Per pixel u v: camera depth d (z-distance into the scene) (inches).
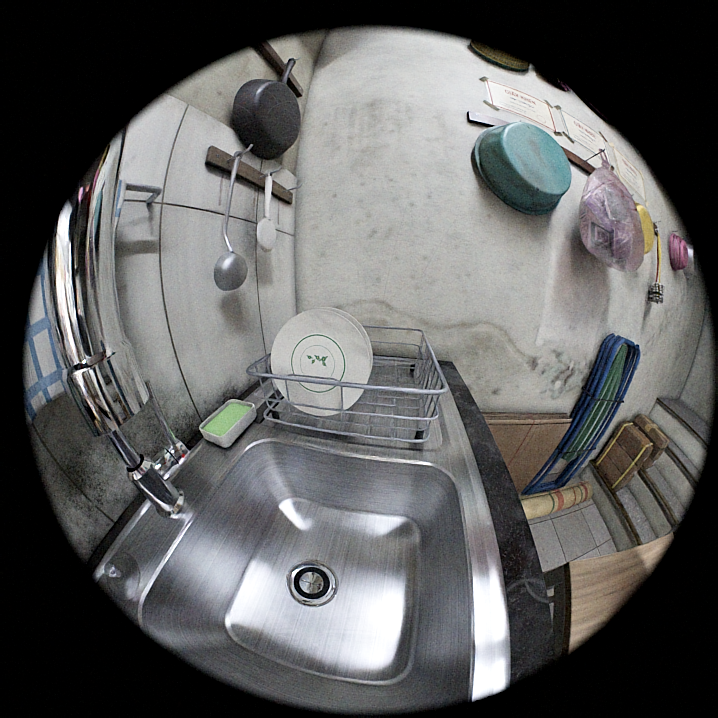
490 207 15.31
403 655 2.98
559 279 16.81
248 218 12.03
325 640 3.85
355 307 23.45
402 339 24.35
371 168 15.37
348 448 11.01
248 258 13.76
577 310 17.68
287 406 14.85
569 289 16.89
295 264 21.90
